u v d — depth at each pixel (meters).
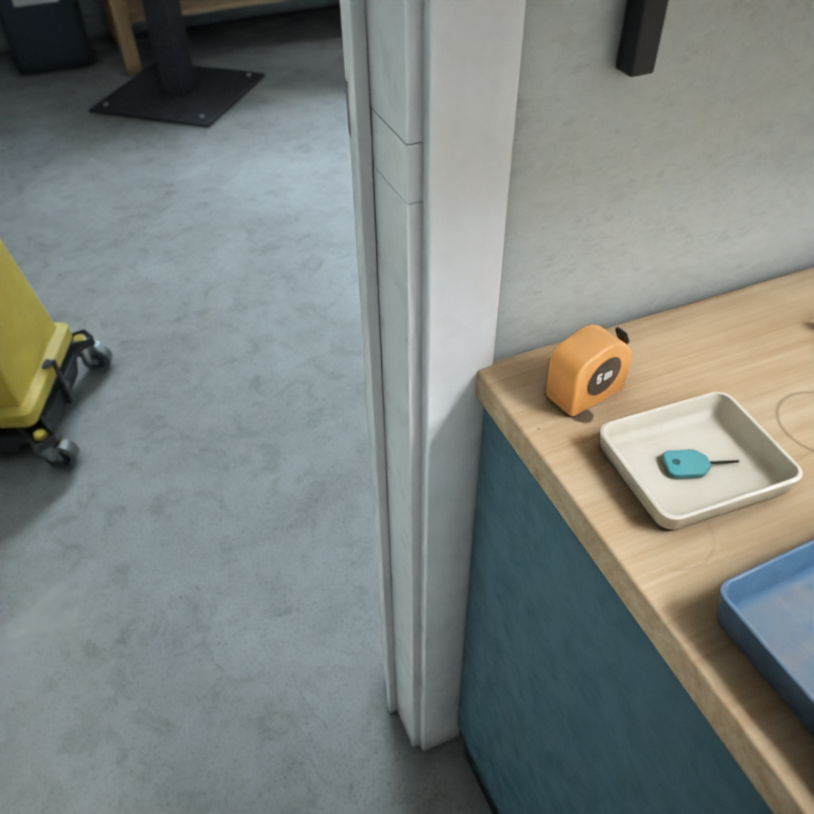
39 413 1.611
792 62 0.604
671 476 0.577
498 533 0.759
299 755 1.218
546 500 0.628
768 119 0.634
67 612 1.407
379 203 0.603
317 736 1.240
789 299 0.742
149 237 2.324
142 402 1.805
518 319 0.672
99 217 2.411
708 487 0.572
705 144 0.624
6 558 1.494
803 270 0.777
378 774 1.196
